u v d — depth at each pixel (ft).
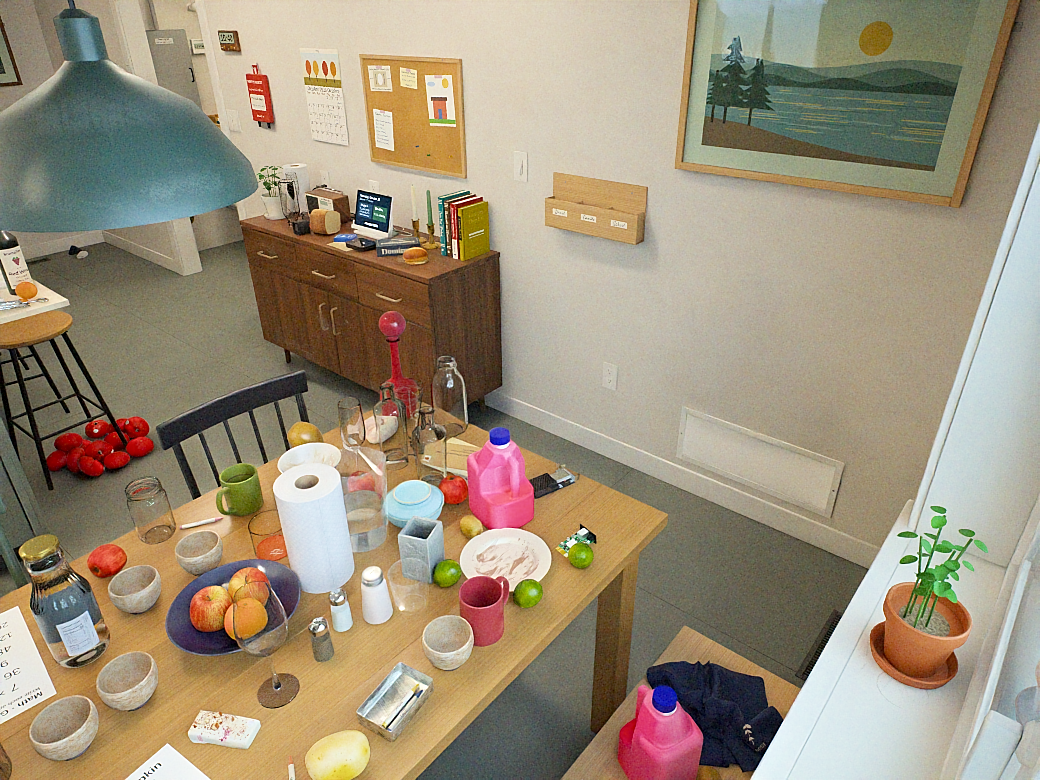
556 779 5.996
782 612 7.599
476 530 4.951
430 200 10.044
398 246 9.954
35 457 10.405
